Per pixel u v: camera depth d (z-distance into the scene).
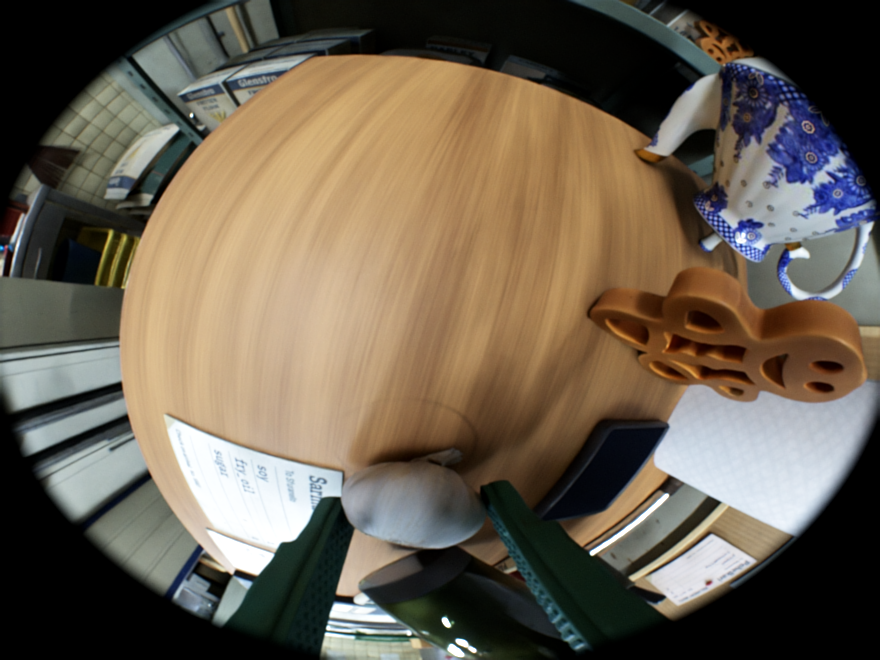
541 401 0.095
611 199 0.103
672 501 0.125
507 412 0.093
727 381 0.054
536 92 0.099
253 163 0.076
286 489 0.076
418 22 0.153
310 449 0.081
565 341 0.097
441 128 0.089
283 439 0.079
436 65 0.089
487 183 0.092
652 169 0.112
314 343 0.082
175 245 0.071
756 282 0.136
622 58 0.148
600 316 0.089
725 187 0.061
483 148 0.092
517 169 0.094
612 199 0.103
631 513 0.113
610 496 0.096
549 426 0.096
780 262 0.058
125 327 0.064
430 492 0.054
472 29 0.173
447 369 0.089
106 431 0.138
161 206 0.067
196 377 0.073
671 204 0.113
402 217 0.087
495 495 0.063
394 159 0.086
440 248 0.089
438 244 0.089
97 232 0.289
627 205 0.105
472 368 0.091
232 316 0.077
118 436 0.177
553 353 0.096
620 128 0.110
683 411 0.105
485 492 0.066
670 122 0.064
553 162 0.098
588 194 0.100
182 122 0.158
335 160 0.082
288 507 0.075
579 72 0.255
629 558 0.093
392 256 0.087
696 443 0.082
